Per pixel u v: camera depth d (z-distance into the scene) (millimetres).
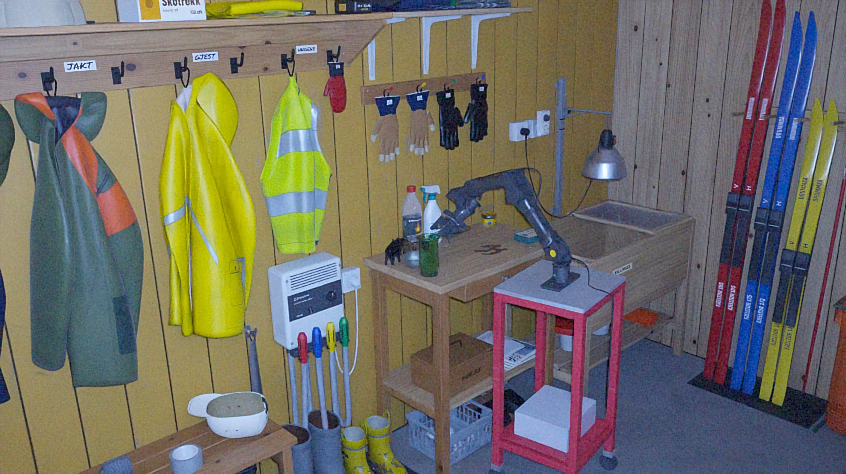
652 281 3503
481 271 2747
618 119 3902
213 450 2393
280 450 2412
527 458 3058
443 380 2767
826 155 3133
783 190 3245
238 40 2347
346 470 2903
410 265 2766
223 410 2514
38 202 1976
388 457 2931
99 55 2072
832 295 3295
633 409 3398
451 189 2988
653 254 3453
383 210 2949
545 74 3463
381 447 2927
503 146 3368
